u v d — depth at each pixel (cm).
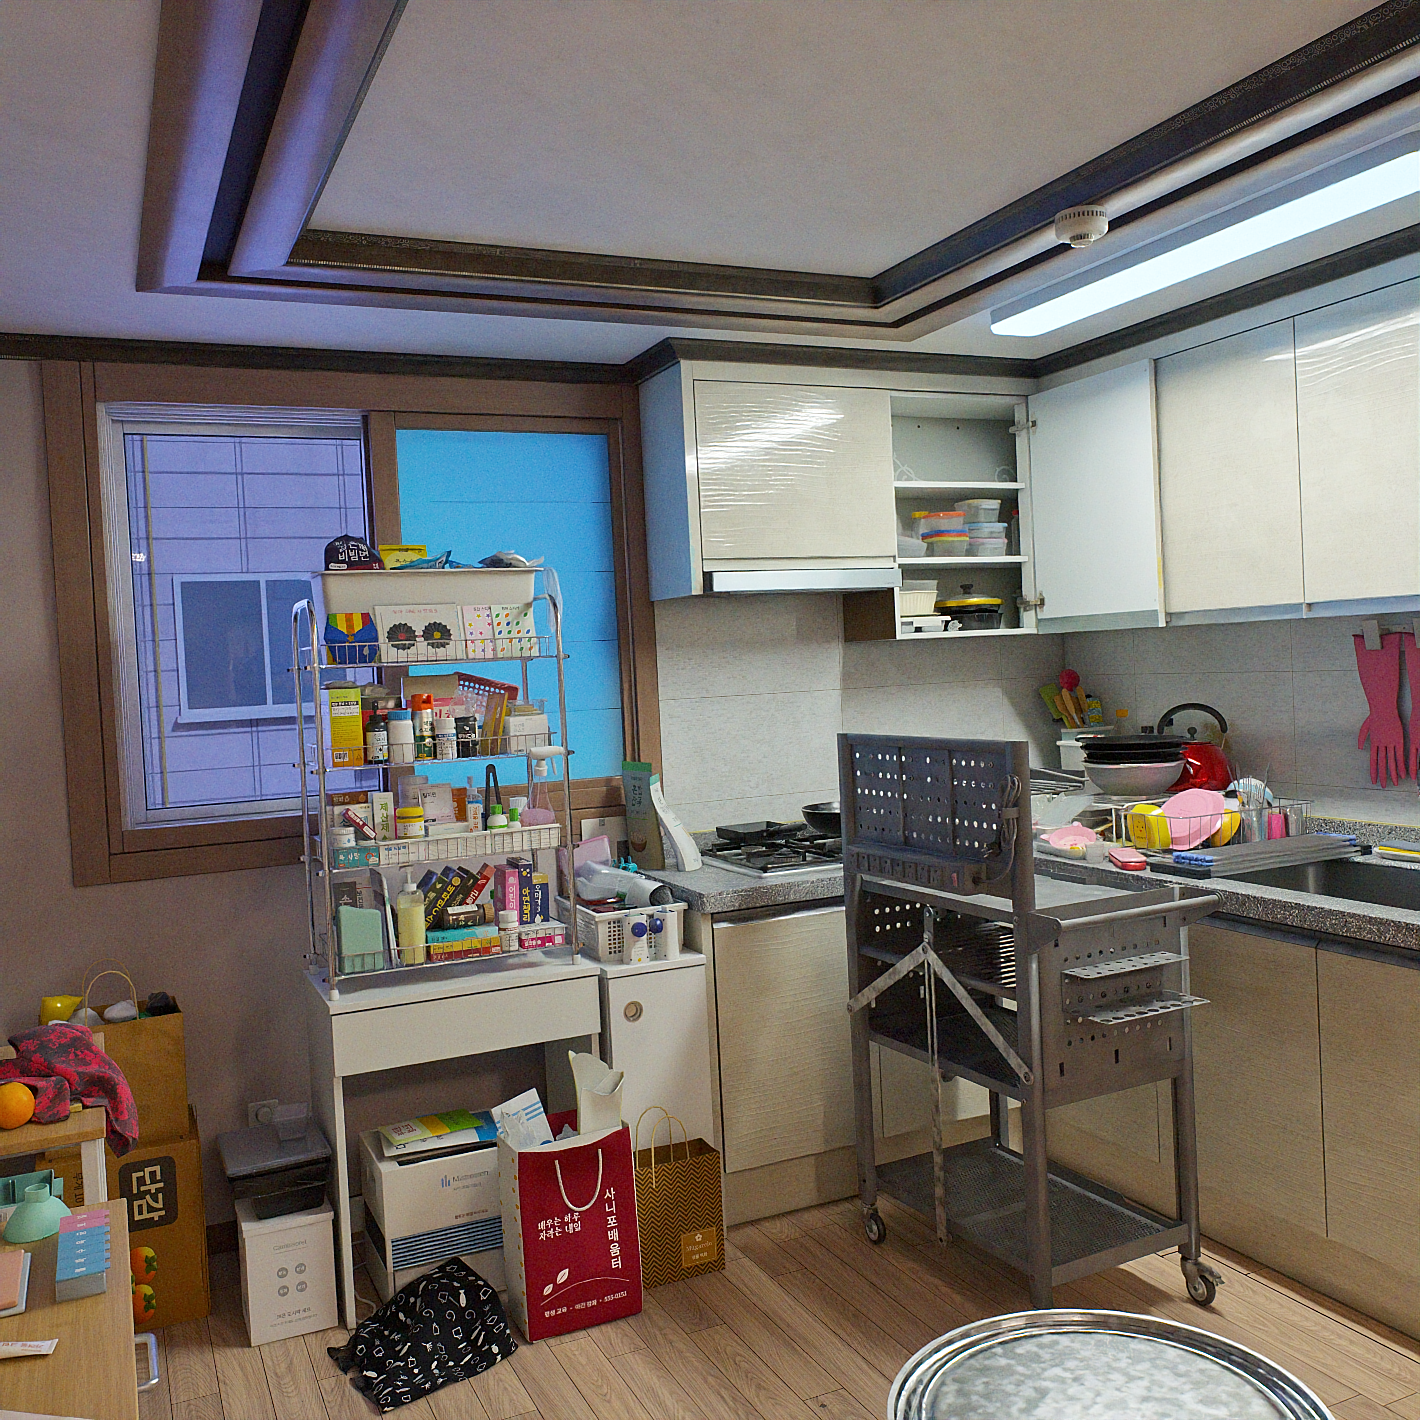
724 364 352.3
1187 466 343.9
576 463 370.7
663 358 352.1
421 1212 293.7
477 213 256.6
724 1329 280.4
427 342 333.9
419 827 299.1
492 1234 300.5
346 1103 343.3
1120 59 202.8
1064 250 280.6
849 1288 295.8
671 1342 276.2
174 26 165.5
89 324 302.3
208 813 345.5
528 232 269.2
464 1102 356.1
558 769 368.8
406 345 335.8
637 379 371.3
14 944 311.5
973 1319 279.4
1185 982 280.2
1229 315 328.5
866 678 407.0
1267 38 198.1
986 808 271.5
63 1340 136.9
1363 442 296.3
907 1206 338.0
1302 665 352.5
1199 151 226.1
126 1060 294.6
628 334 335.9
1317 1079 273.8
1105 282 293.2
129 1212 290.7
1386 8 188.9
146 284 270.3
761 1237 324.2
